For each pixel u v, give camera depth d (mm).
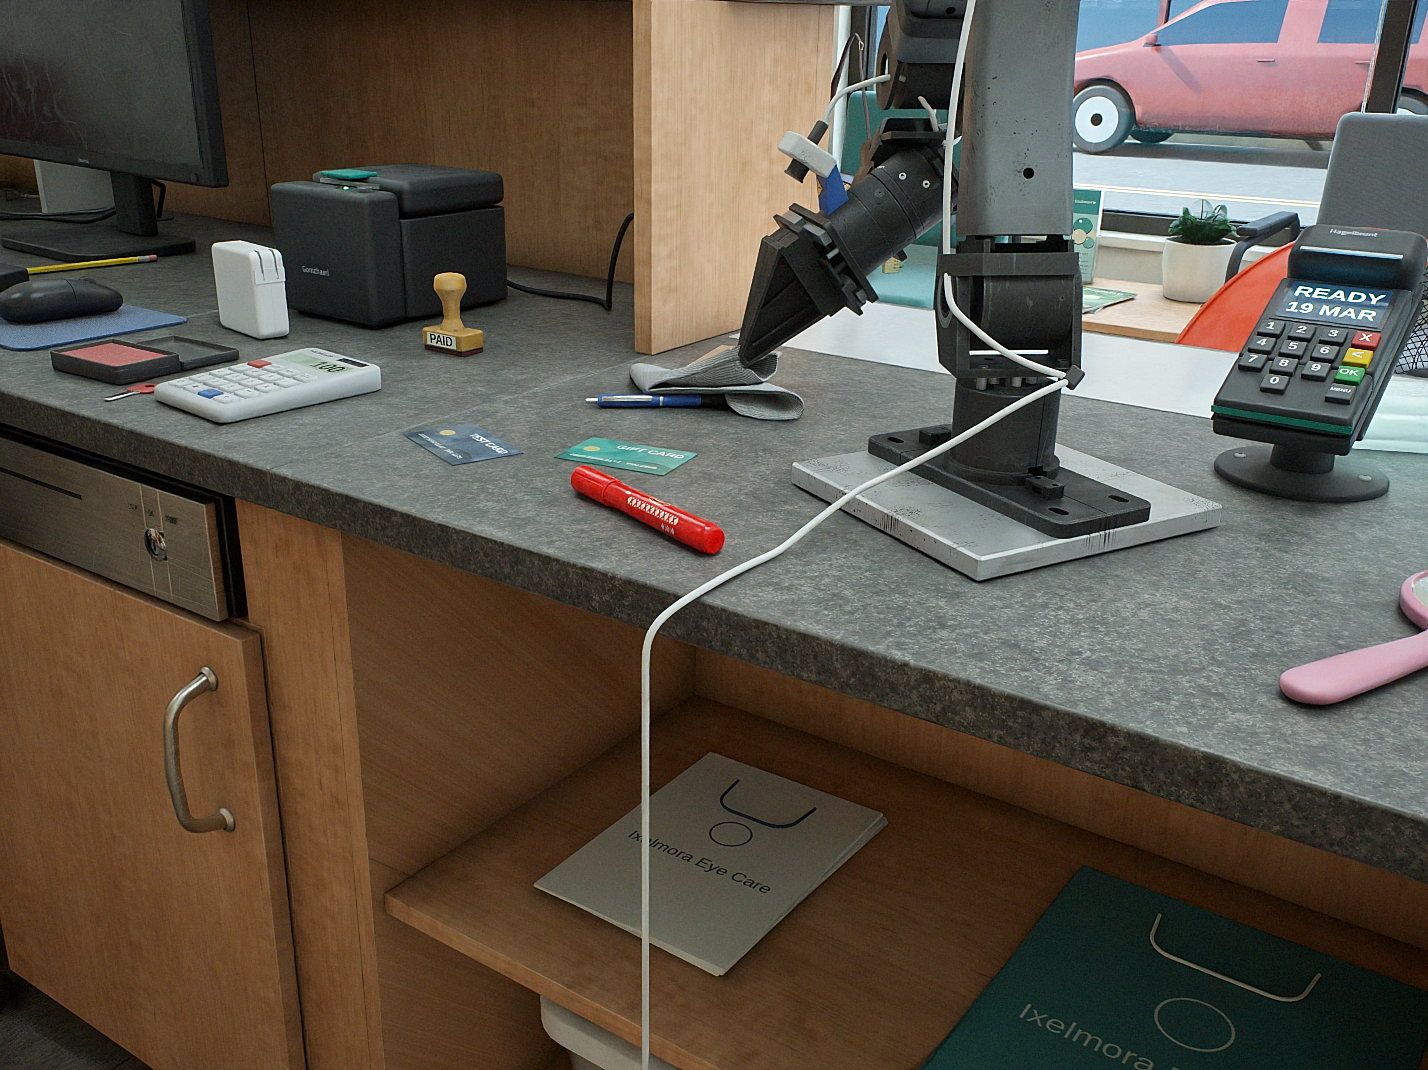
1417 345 2585
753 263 1333
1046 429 820
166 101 1525
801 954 1004
